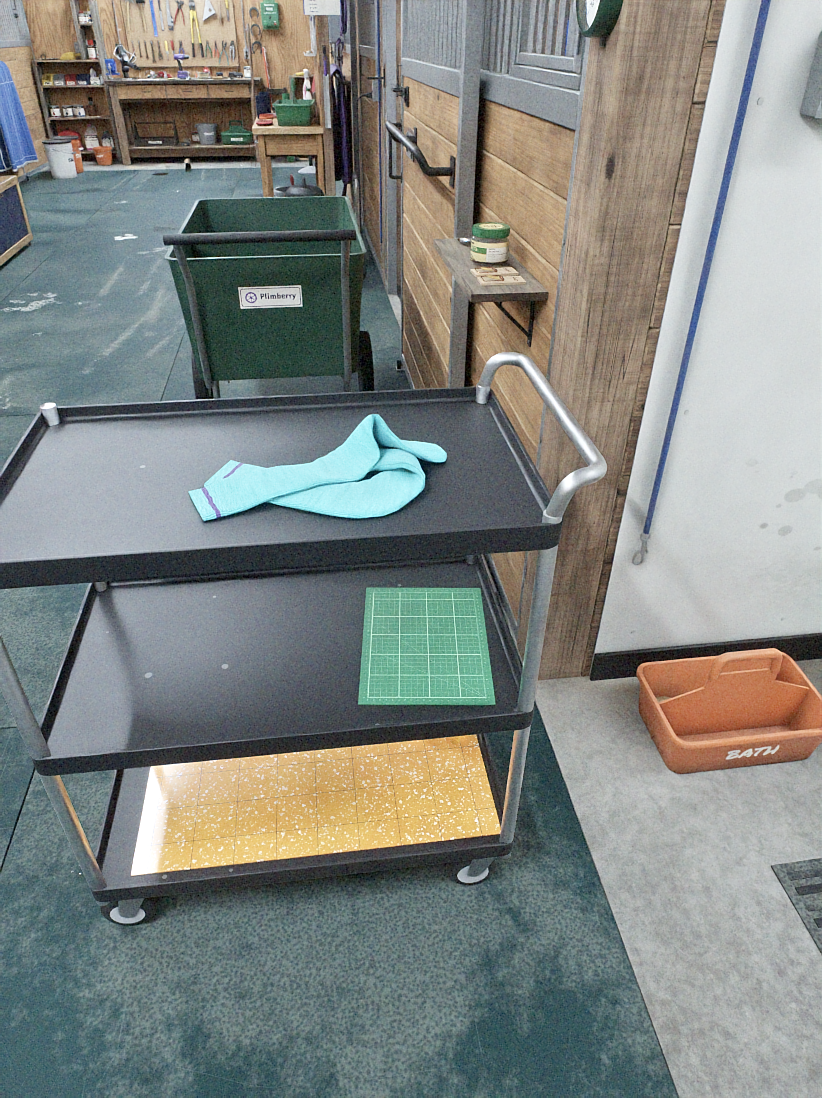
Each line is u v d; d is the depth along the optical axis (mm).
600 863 1496
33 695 1861
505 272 1667
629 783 1657
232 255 2752
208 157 9628
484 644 1294
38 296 4616
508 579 2105
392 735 1128
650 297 1356
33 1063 1195
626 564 1717
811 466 1624
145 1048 1216
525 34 1652
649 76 1147
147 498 1023
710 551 1728
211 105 9321
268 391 3422
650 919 1401
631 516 1638
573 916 1406
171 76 8965
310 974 1316
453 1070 1194
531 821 1576
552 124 1470
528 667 1087
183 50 8920
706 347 1425
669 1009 1271
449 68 2096
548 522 940
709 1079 1184
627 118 1178
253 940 1365
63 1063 1196
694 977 1314
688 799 1622
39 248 5624
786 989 1297
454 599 1395
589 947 1358
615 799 1622
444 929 1385
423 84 2512
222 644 1292
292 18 8912
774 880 1467
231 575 1451
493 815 1412
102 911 1343
